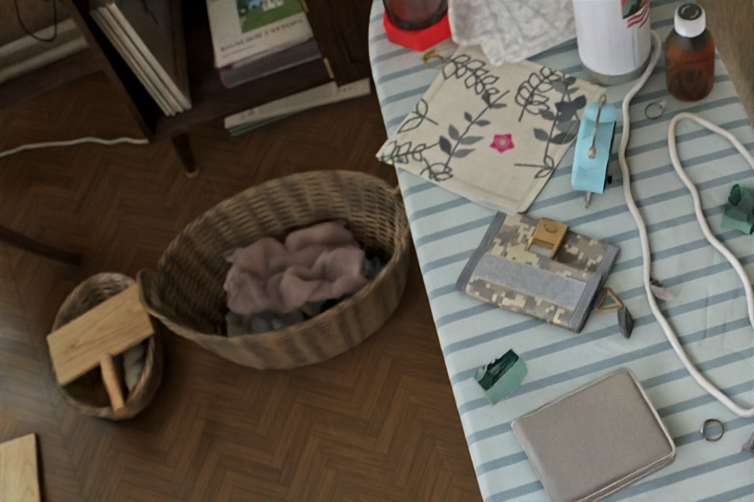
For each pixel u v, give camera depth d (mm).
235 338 1786
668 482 998
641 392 1012
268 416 1954
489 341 1047
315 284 1881
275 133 2174
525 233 1081
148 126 1948
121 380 1961
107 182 2142
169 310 1853
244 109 2008
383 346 2001
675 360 1039
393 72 1162
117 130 2190
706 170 1113
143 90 1964
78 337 1874
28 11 2048
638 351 1043
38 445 1935
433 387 1973
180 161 2155
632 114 1138
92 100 2222
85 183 2143
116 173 2149
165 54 1921
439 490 1905
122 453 1929
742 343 1045
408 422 1949
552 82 1151
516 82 1152
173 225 2100
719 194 1103
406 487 1907
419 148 1123
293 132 2174
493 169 1112
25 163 2167
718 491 995
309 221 1999
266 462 1923
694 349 1043
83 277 2062
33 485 1888
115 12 1724
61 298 2046
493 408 1023
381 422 1949
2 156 2176
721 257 1078
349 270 1944
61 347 1869
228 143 2168
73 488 1905
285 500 1899
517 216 1088
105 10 1709
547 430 993
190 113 1996
